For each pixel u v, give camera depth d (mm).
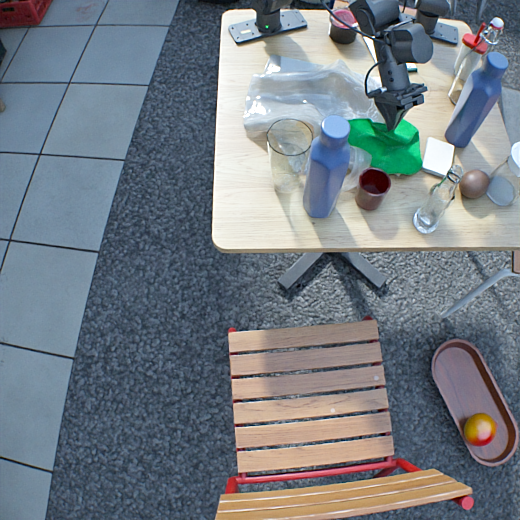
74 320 1659
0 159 1924
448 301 1692
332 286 1714
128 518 1406
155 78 2081
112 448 1493
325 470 1075
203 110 2007
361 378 1143
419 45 792
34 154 1934
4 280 1714
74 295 1695
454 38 1190
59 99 2046
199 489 1449
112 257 1752
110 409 1543
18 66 2140
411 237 970
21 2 2098
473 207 999
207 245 1771
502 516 1394
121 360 1608
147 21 2236
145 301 1689
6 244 1771
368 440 1086
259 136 1061
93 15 2267
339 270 1737
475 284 1717
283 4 1086
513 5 2359
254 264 1744
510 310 1677
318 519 695
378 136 1050
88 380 1579
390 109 951
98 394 1561
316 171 836
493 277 1324
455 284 1717
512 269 1257
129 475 1461
